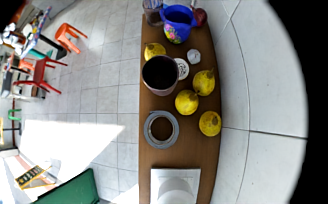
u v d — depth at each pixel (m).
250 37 0.133
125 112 1.240
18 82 0.751
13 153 1.919
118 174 1.252
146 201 0.370
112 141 1.273
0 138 1.312
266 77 0.116
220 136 0.320
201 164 0.332
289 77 0.063
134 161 1.211
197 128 0.338
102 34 1.348
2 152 1.479
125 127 1.237
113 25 1.313
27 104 1.879
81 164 1.381
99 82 1.324
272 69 0.097
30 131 1.806
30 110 1.813
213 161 0.323
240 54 0.186
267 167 0.108
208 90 0.277
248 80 0.174
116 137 1.260
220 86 0.325
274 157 0.096
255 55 0.134
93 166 1.332
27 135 1.865
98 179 1.317
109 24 1.330
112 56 1.294
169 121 0.358
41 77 1.080
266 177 0.105
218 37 0.279
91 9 1.450
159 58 0.262
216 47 0.311
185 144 0.346
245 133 0.192
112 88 1.280
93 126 1.332
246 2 0.099
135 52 1.228
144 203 0.371
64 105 1.469
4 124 1.843
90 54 1.378
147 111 0.374
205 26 0.328
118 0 1.322
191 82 0.344
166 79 0.325
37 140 1.703
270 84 0.109
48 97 1.595
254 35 0.119
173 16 0.289
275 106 0.101
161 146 0.318
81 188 1.047
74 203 0.873
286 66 0.065
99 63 1.335
